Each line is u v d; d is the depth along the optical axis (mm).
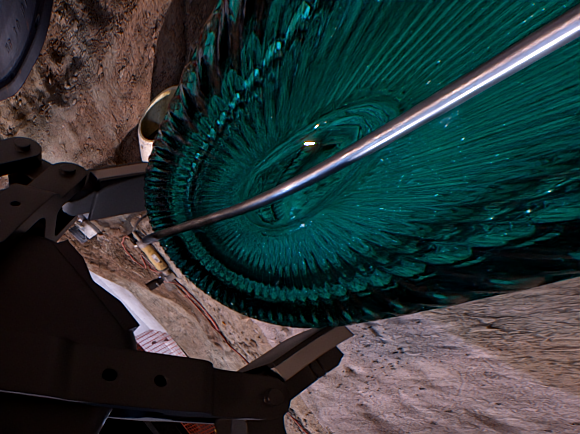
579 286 653
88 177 82
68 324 59
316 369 69
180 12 1595
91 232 2156
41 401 54
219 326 1340
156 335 6786
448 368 738
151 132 1755
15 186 64
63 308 60
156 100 1589
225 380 59
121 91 1696
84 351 52
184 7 1590
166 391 51
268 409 58
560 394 717
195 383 52
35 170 81
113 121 1768
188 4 1569
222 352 2024
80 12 1638
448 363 735
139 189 88
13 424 52
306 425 965
